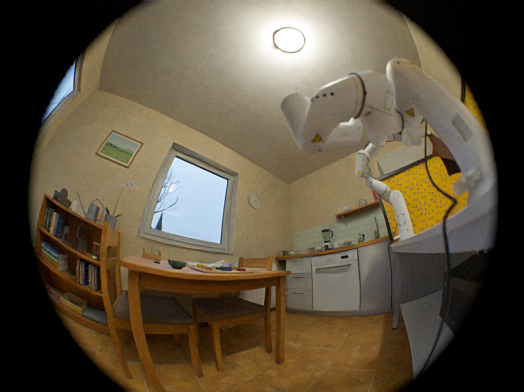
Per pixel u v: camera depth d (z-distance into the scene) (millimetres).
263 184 2466
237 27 511
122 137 866
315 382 205
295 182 2988
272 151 2212
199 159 1762
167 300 585
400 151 1199
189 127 1644
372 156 702
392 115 156
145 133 1115
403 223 492
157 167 1187
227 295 1289
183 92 1134
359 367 199
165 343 443
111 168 760
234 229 1707
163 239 1134
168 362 253
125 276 636
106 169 711
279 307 663
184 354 405
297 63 915
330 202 2241
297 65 938
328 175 2421
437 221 463
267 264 970
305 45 695
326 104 187
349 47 570
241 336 855
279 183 2885
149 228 1041
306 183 2758
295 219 2686
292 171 2703
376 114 171
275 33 595
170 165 1404
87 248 400
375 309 805
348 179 2091
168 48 530
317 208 2401
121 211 795
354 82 143
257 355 557
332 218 2126
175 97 1165
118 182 814
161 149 1261
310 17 348
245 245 1741
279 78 1108
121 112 829
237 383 238
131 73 572
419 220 617
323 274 1394
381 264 953
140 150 1050
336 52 686
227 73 1024
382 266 936
